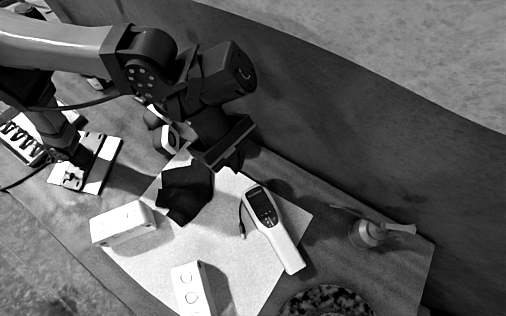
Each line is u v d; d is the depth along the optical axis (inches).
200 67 11.47
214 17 16.10
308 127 20.45
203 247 22.04
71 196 24.03
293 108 19.58
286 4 12.43
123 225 19.72
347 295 19.55
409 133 14.51
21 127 27.91
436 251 24.08
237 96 11.80
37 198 23.82
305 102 18.19
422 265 21.26
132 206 20.55
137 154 26.45
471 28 8.66
